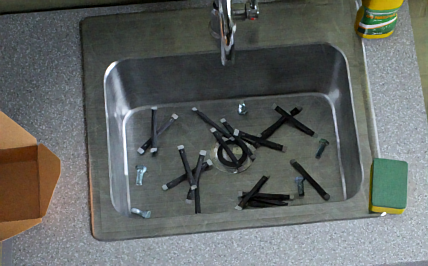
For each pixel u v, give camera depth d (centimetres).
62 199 208.9
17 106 215.2
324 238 207.1
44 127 213.8
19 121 214.1
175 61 221.3
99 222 207.1
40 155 206.6
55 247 205.7
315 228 207.7
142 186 228.5
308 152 231.7
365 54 220.0
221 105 235.0
